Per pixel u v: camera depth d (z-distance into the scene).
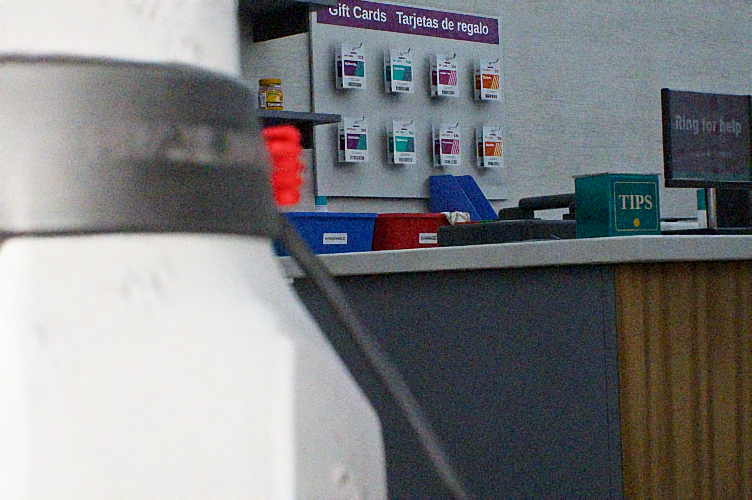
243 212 0.348
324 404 0.381
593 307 2.193
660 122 6.376
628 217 2.225
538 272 2.261
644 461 2.148
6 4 0.314
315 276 0.524
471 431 2.352
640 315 2.155
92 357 0.316
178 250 0.331
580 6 6.056
